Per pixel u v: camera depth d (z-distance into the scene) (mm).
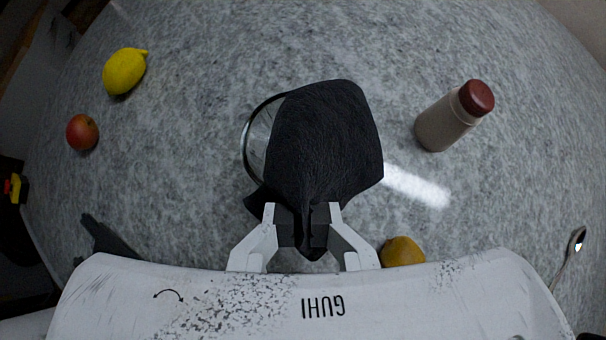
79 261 235
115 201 266
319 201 109
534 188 246
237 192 261
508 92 273
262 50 294
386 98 275
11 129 385
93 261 55
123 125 287
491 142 260
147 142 278
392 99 274
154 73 300
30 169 293
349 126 118
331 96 115
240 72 289
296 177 94
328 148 109
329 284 63
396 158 261
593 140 252
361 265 77
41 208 271
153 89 294
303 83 282
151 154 275
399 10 304
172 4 334
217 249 251
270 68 288
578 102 269
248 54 294
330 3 309
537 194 244
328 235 101
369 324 51
